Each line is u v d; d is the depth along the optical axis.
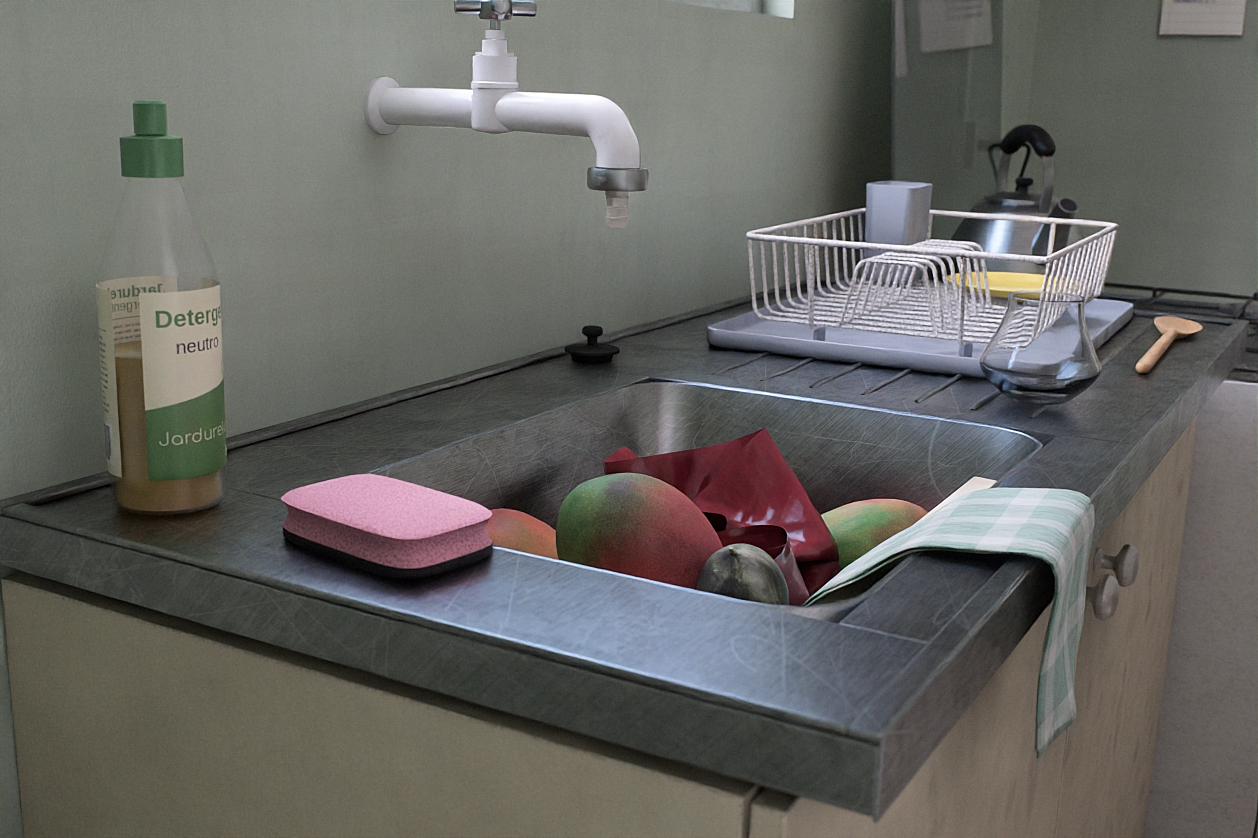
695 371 1.206
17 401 0.783
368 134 1.010
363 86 0.998
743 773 0.557
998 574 0.702
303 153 0.954
